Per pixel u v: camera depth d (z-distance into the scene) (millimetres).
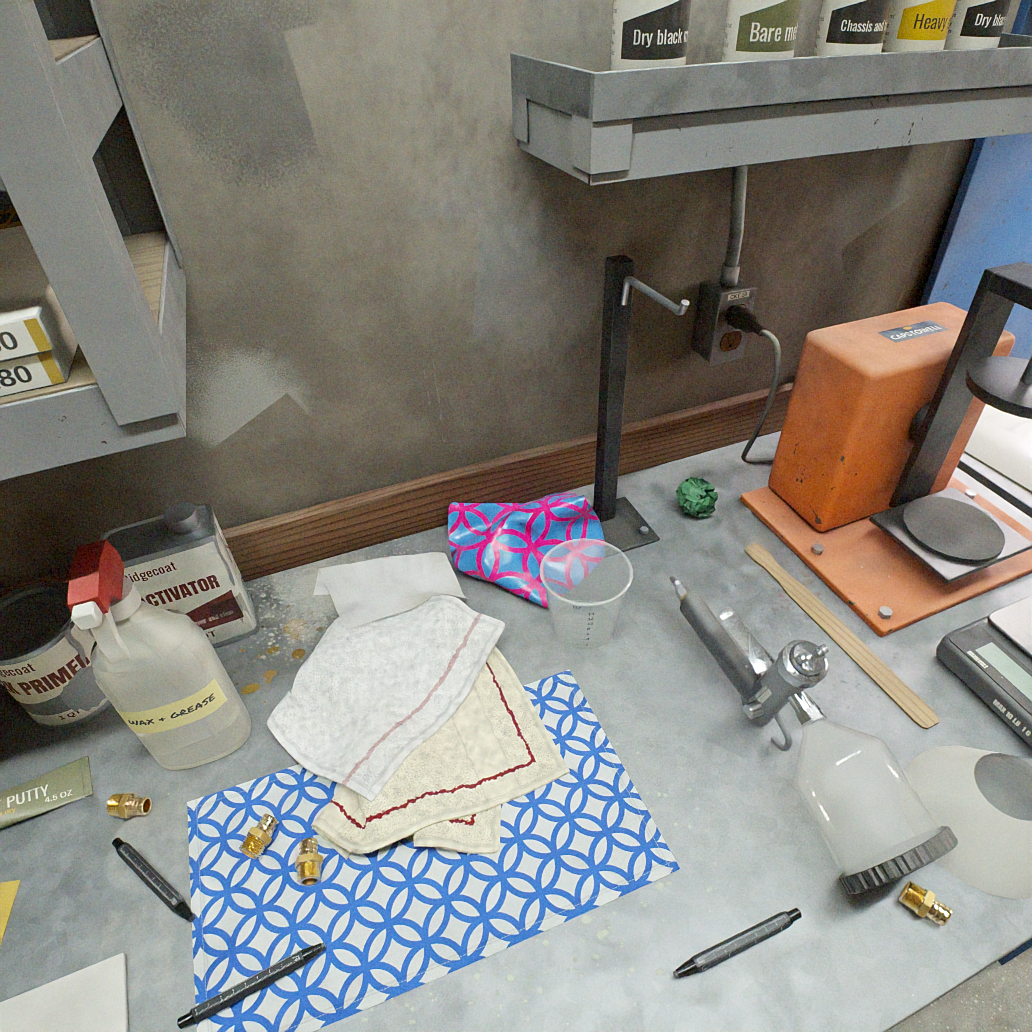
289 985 521
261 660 775
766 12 560
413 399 847
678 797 633
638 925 549
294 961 525
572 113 549
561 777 651
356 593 843
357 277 727
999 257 1029
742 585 838
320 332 749
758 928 532
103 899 575
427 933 548
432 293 771
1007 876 546
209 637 776
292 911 564
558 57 665
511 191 732
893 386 746
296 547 870
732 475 1008
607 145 540
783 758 658
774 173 840
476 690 716
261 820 608
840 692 713
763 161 604
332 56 594
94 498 766
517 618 810
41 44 299
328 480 873
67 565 804
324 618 821
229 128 599
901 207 951
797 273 954
